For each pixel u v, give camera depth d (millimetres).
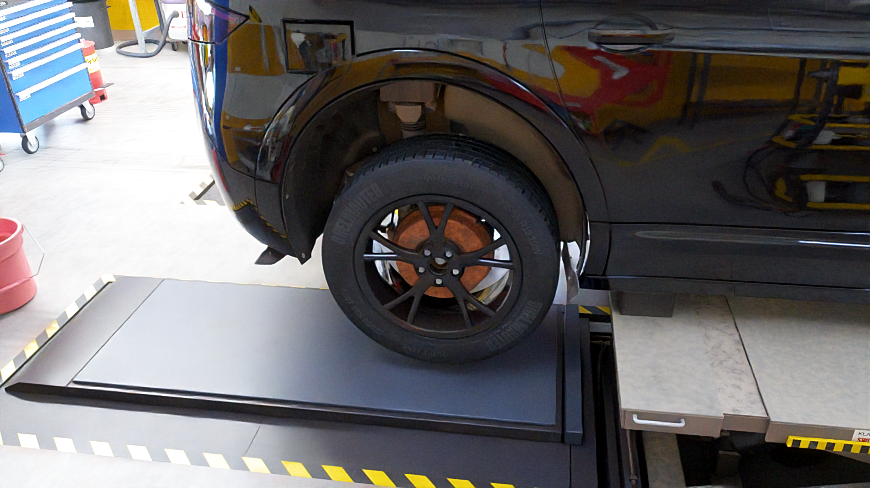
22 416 2289
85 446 2153
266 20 1864
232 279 2974
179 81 5586
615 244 1955
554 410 2165
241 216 2186
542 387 2258
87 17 6412
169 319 2644
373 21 1788
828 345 2024
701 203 1864
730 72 1698
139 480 2031
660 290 2062
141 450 2133
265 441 2163
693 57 1697
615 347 2045
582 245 2066
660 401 1841
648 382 1907
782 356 1987
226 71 1983
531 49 1743
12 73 3993
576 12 1713
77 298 2878
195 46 2065
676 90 1736
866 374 1911
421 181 1969
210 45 1995
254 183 2063
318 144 2183
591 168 1844
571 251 3101
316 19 1822
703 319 2167
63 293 2914
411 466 2060
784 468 2385
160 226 3415
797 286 1962
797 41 1652
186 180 3888
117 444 2157
